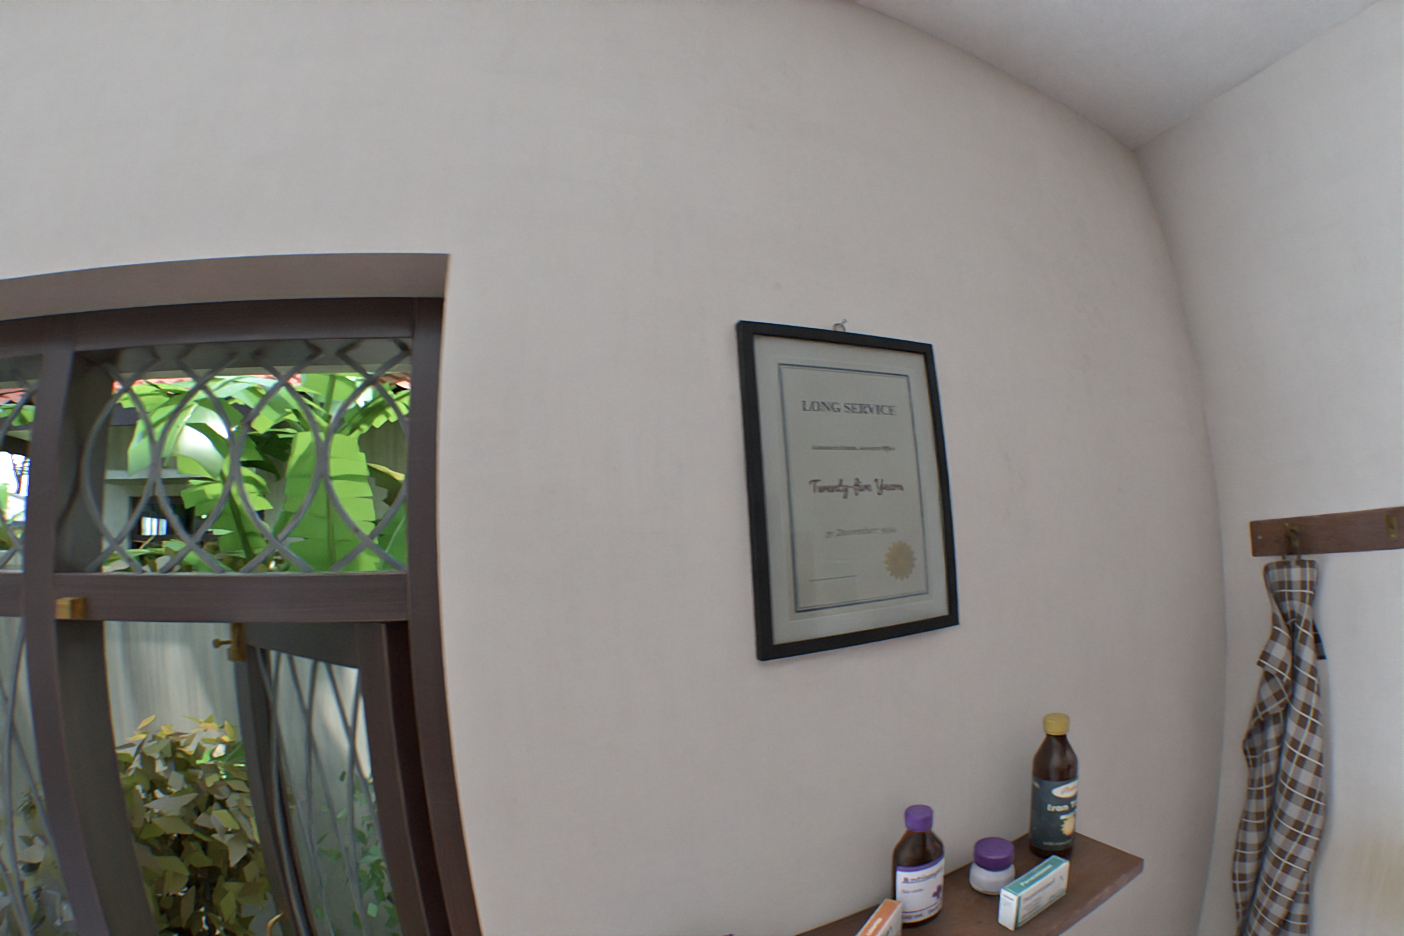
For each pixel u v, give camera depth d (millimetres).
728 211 571
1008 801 609
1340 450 663
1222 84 740
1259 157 731
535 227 495
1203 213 877
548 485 472
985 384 672
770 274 578
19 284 308
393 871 480
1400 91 438
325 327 499
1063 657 670
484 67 495
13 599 333
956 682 597
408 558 505
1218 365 895
